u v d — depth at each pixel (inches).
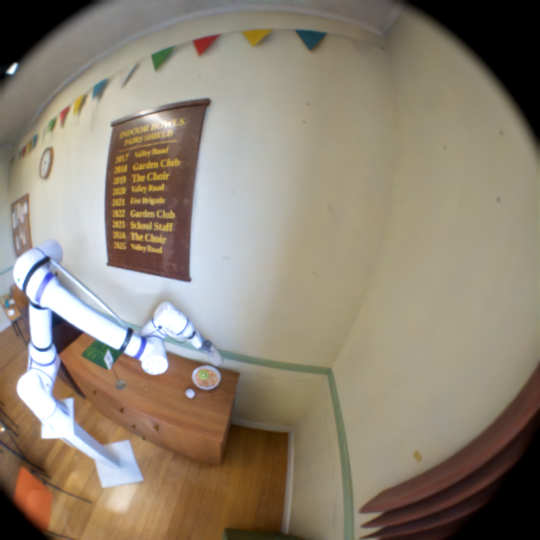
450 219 11.87
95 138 25.93
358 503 10.85
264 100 21.70
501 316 4.90
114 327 20.02
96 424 40.40
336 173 25.38
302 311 35.98
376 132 20.54
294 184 27.35
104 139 26.16
